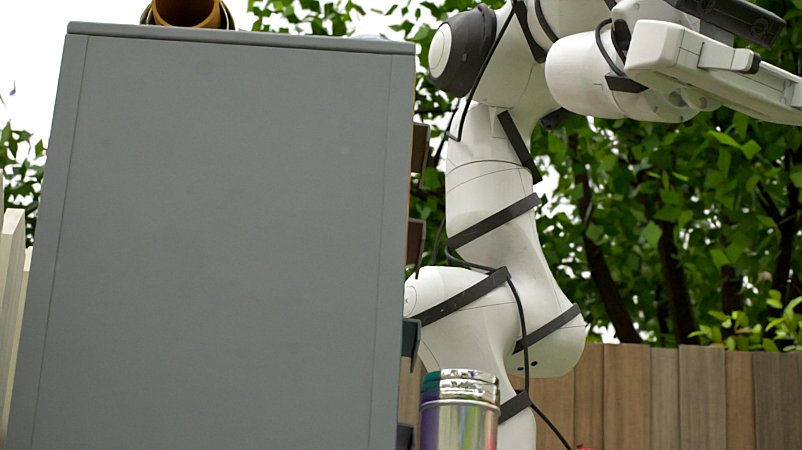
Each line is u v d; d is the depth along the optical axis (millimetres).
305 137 1188
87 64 1202
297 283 1144
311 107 1198
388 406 1112
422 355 1730
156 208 1161
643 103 1354
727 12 1316
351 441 1103
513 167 1824
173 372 1115
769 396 4048
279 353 1124
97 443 1093
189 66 1205
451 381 1132
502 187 1806
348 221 1164
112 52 1207
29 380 1106
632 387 4040
